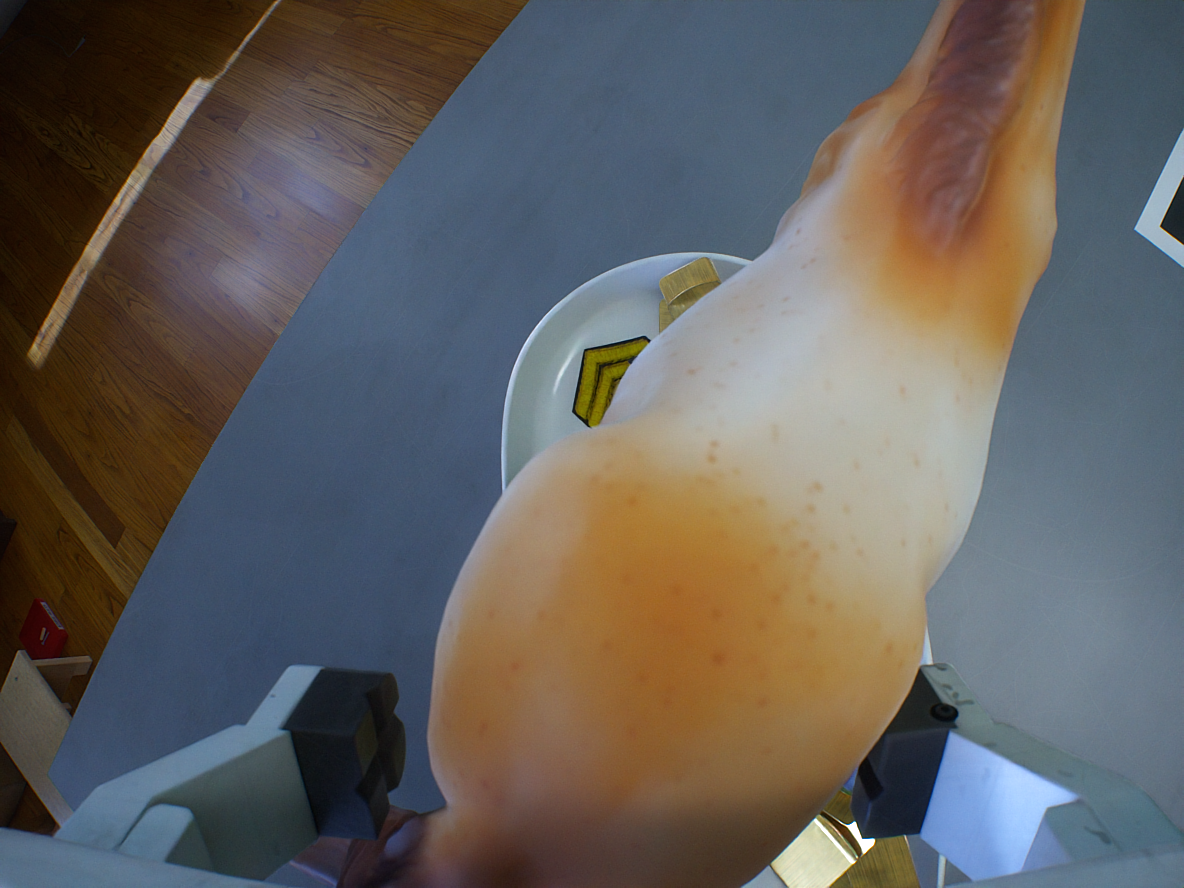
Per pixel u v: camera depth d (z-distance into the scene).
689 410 0.076
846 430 0.073
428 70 1.322
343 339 0.353
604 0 0.353
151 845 0.057
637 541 0.067
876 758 0.080
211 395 1.314
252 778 0.075
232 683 0.339
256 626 0.340
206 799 0.069
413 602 0.323
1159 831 0.054
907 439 0.075
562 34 0.355
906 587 0.070
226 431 0.362
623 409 0.085
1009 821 0.069
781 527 0.067
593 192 0.335
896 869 0.232
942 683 0.087
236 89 1.448
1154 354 0.264
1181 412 0.257
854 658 0.065
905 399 0.076
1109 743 0.244
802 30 0.325
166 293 1.390
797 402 0.075
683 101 0.333
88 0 1.711
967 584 0.271
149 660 0.353
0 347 1.525
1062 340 0.276
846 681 0.064
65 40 1.700
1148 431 0.260
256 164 1.387
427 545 0.326
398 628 0.323
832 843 0.239
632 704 0.065
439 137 0.361
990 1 0.073
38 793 1.078
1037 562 0.265
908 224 0.080
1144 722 0.241
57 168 1.584
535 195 0.342
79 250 1.495
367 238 0.360
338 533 0.337
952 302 0.079
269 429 0.356
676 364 0.084
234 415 0.363
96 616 1.310
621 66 0.344
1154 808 0.057
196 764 0.071
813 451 0.072
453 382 0.335
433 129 0.363
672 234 0.323
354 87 1.360
